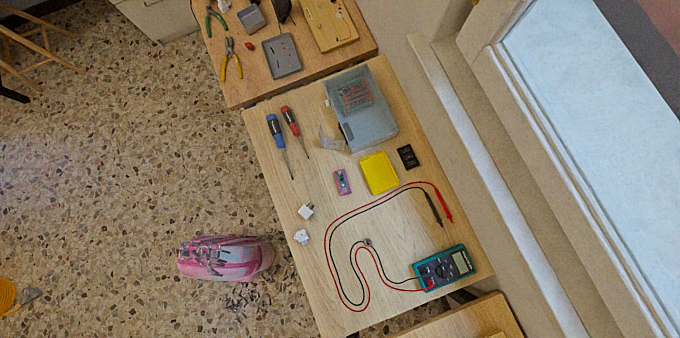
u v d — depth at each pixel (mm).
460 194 718
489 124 532
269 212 1559
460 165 654
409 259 723
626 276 383
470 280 704
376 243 737
